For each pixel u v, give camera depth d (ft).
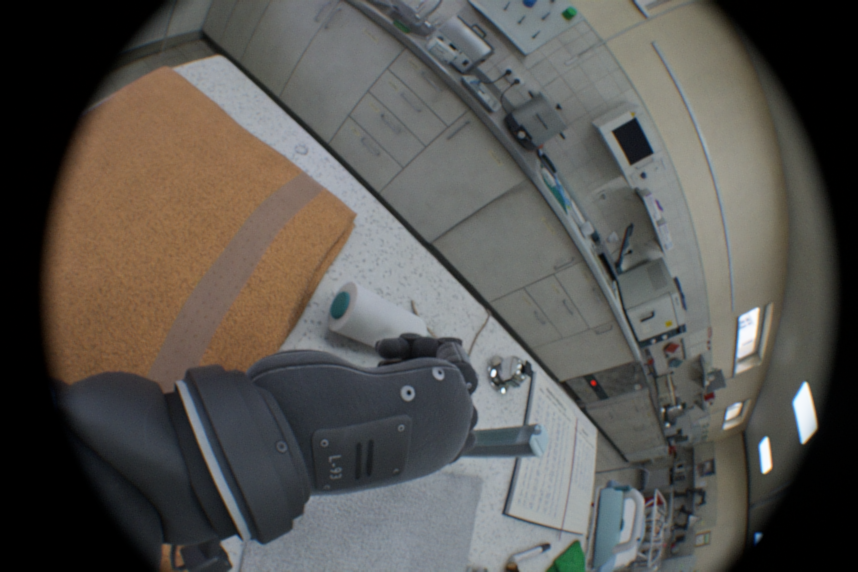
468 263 5.963
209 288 0.657
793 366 4.048
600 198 5.762
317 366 0.294
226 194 0.769
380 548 0.696
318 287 0.980
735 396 8.620
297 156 1.095
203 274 0.652
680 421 10.106
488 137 3.989
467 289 6.773
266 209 0.882
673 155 4.376
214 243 0.705
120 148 0.429
